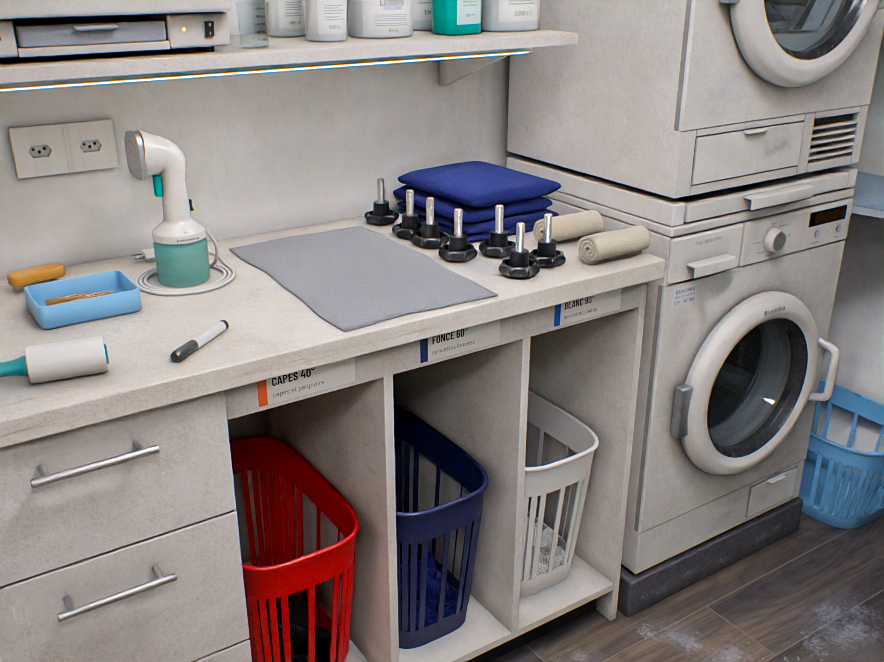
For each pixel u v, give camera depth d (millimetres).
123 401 1250
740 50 1735
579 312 1750
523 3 1828
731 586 2270
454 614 1936
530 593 2067
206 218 1863
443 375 1962
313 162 1955
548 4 1960
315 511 1945
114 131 1707
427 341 1564
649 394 1960
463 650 1908
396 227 1899
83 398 1225
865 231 2569
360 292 1593
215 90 1787
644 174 1833
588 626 2135
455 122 2124
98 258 1768
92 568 1330
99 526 1314
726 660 2034
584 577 2130
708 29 1681
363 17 1691
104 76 1364
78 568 1318
